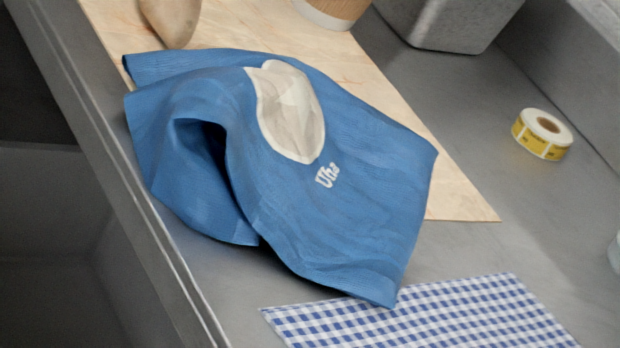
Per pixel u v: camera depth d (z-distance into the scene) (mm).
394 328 915
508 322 990
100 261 1949
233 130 895
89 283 1914
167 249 886
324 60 1224
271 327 856
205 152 918
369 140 1087
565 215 1192
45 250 1905
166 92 970
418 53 1346
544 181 1231
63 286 1883
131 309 1869
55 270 1904
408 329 921
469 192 1138
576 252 1141
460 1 1319
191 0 1097
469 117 1273
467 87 1331
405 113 1210
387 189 1061
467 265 1037
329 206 1004
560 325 1019
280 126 982
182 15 1087
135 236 923
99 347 1812
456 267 1027
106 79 1019
